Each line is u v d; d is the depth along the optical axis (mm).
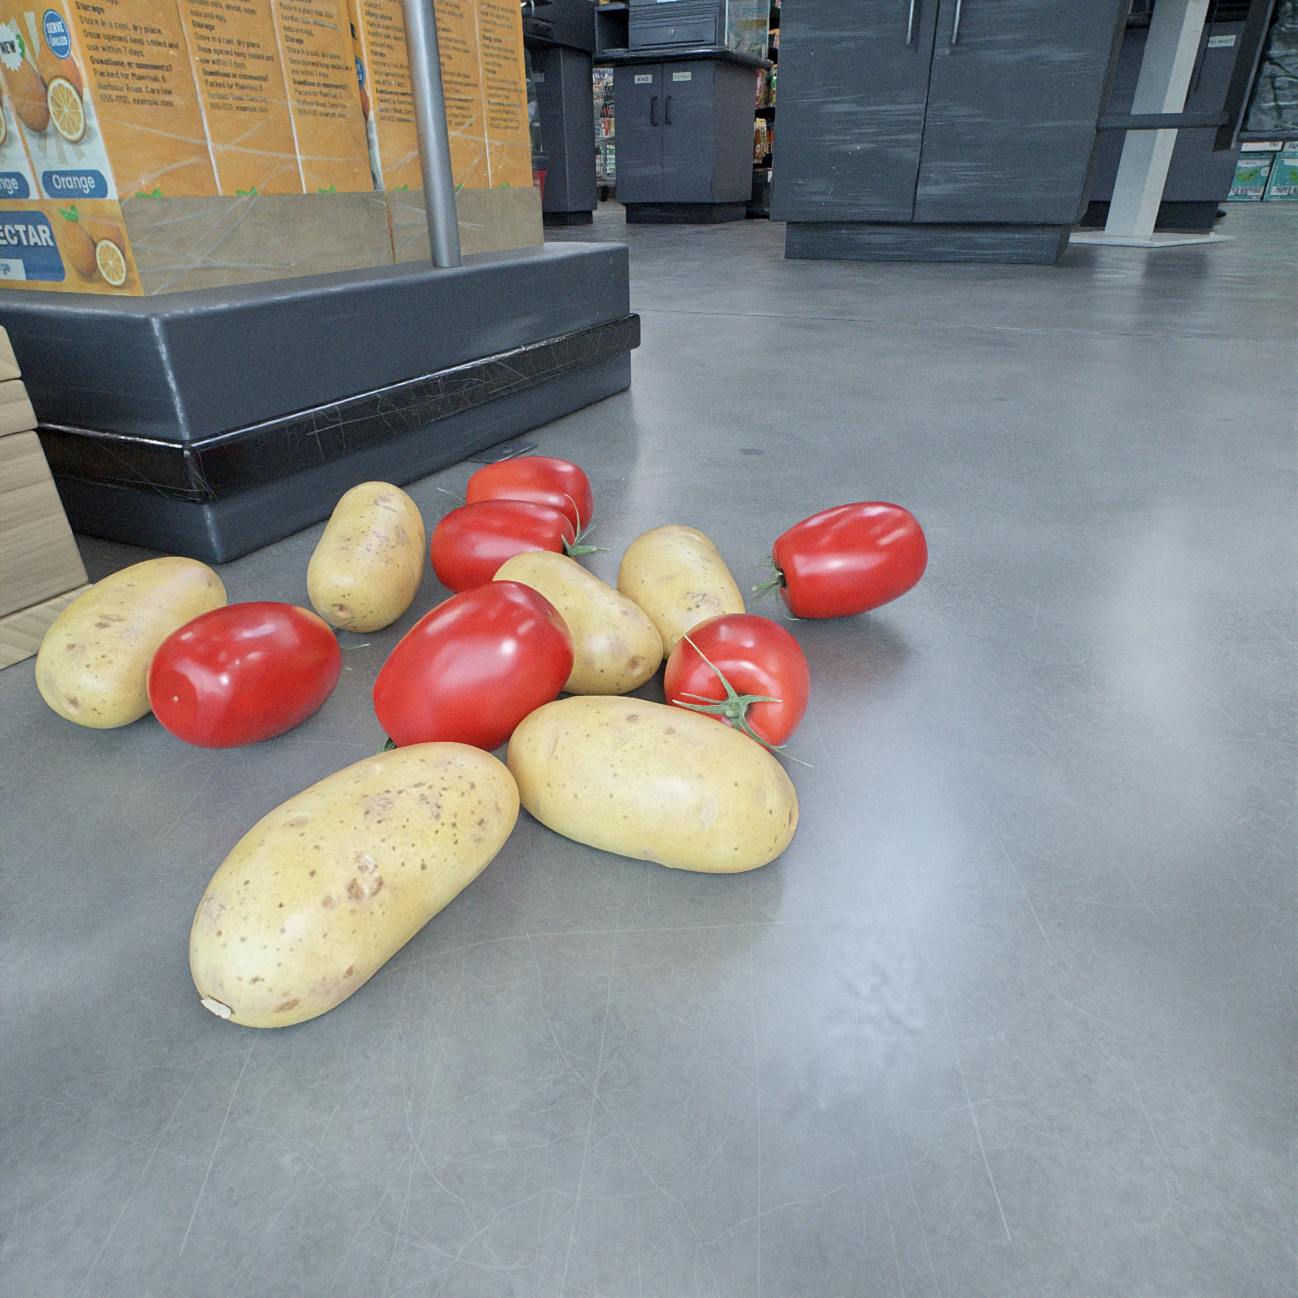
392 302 580
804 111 2112
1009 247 2100
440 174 613
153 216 493
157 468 474
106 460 491
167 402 458
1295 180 5700
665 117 3865
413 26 570
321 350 534
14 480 388
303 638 328
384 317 576
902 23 1950
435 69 585
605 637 344
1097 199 3342
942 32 1925
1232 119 1754
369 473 593
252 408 498
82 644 327
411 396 604
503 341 699
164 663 300
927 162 2046
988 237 2110
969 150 2000
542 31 3532
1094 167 2294
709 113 3813
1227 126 1821
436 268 632
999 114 1945
